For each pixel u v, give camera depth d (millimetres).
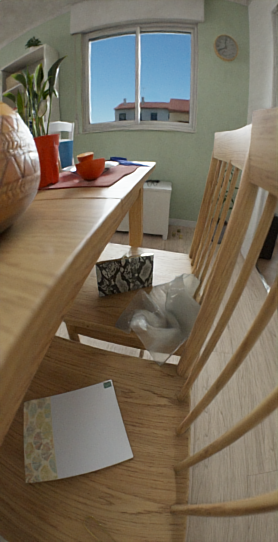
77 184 396
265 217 171
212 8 993
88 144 2019
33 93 323
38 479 212
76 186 382
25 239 190
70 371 392
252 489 439
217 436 635
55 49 1439
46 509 180
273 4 490
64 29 1300
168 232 2132
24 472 217
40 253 165
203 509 129
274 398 106
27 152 171
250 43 1083
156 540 161
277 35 661
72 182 428
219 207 484
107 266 543
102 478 237
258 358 903
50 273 141
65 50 1450
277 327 1058
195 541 340
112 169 581
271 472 465
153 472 247
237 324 1105
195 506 147
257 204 1435
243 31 1047
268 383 781
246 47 1139
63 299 148
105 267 542
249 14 890
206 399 226
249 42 1095
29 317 107
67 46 1423
